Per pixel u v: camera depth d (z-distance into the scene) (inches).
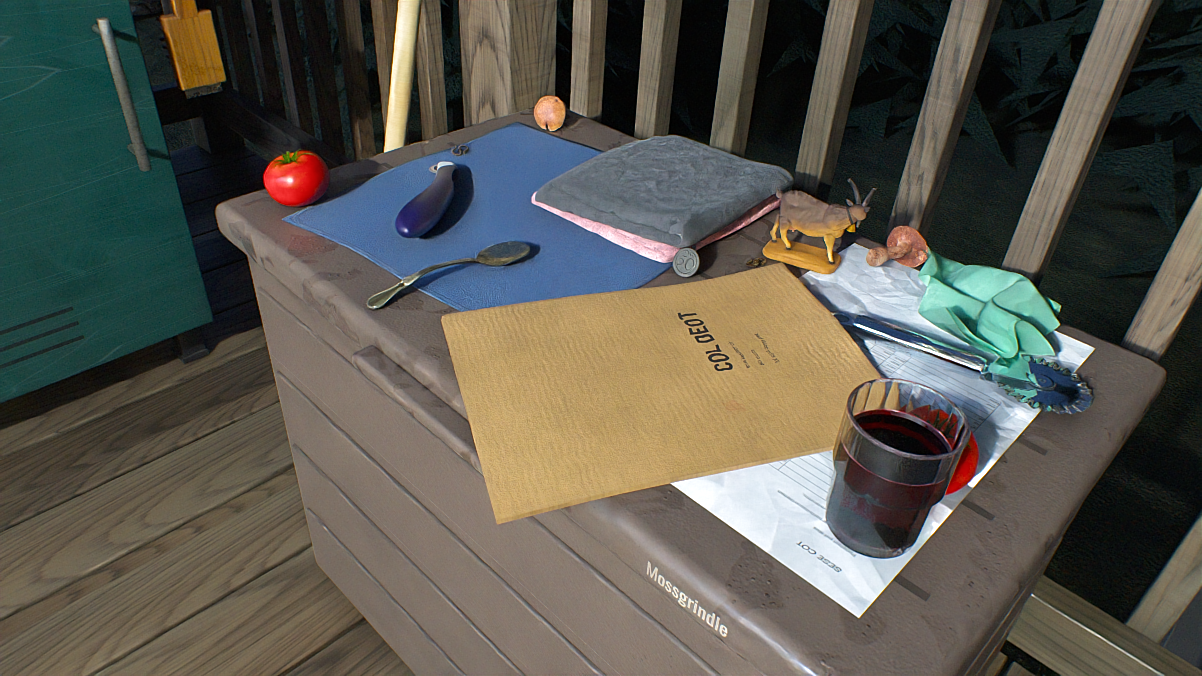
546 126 38.65
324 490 36.42
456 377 23.67
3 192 42.05
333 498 35.95
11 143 41.36
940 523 20.13
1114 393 24.65
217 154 83.05
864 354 25.52
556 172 34.69
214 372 56.12
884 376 24.69
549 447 21.36
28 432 50.70
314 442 34.79
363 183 32.87
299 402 34.13
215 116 80.88
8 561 43.16
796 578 18.63
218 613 41.34
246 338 59.30
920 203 34.51
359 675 39.07
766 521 19.90
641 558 19.57
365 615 40.15
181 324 52.25
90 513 45.95
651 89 42.40
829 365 24.56
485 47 46.41
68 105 42.40
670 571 19.00
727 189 31.44
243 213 30.62
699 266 29.26
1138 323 30.36
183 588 42.39
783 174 32.75
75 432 50.91
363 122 65.19
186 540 44.82
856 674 16.79
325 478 35.74
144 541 44.70
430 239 29.74
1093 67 28.19
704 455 21.37
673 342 25.24
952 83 31.70
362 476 32.24
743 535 19.52
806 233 29.12
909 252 29.41
